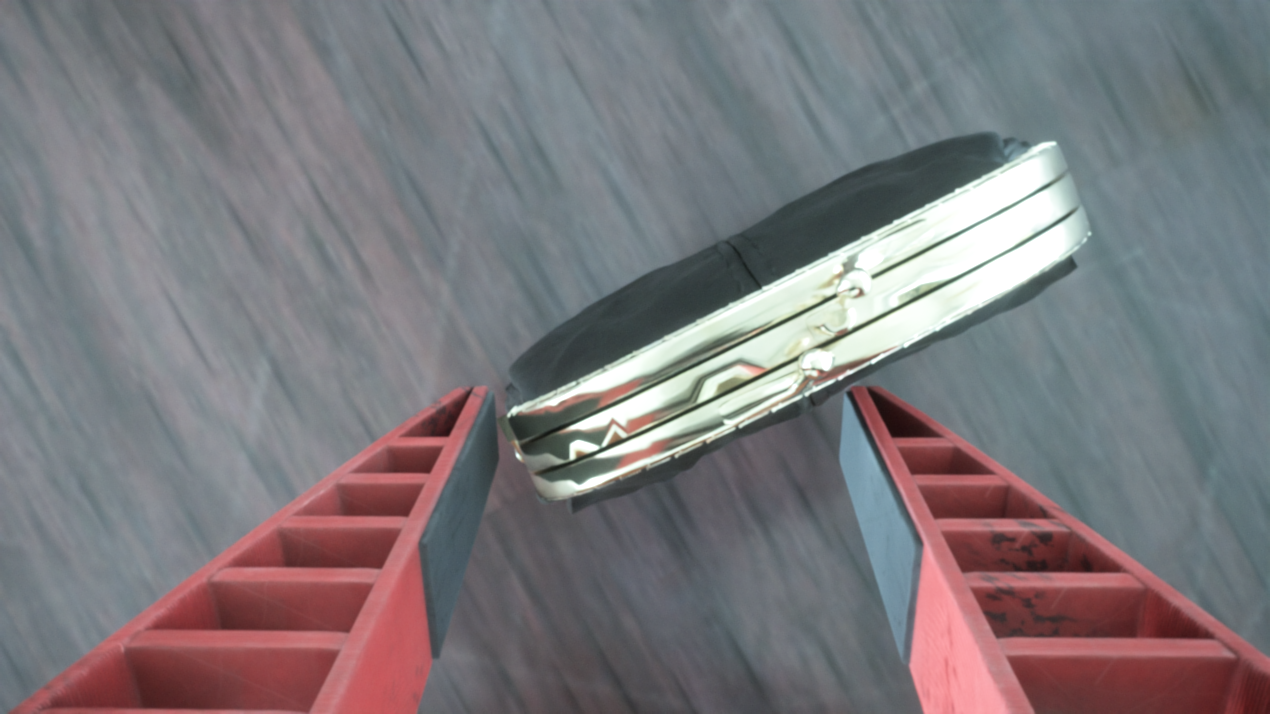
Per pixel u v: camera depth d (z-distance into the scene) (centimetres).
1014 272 12.6
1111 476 20.8
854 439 14.7
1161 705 9.3
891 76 20.5
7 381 21.4
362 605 10.6
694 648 21.2
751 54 20.6
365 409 21.2
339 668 9.1
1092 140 20.5
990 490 12.4
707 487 21.1
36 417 21.4
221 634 9.6
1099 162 20.5
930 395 20.8
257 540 11.3
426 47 20.8
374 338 21.1
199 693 9.7
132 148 21.1
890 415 15.0
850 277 11.6
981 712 9.1
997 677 8.8
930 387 20.8
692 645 21.2
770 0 20.5
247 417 21.3
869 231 14.2
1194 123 20.4
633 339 14.6
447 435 15.3
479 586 21.3
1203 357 20.6
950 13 20.4
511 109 20.8
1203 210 20.5
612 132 20.8
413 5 20.8
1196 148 20.4
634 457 13.0
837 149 20.6
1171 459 20.7
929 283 12.5
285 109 20.9
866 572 21.0
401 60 20.8
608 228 20.9
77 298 21.3
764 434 21.0
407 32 20.8
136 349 21.3
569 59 20.7
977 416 20.8
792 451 21.0
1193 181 20.5
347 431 21.2
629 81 20.7
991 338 20.7
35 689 21.7
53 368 21.3
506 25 20.7
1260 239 20.5
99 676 9.3
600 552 21.2
